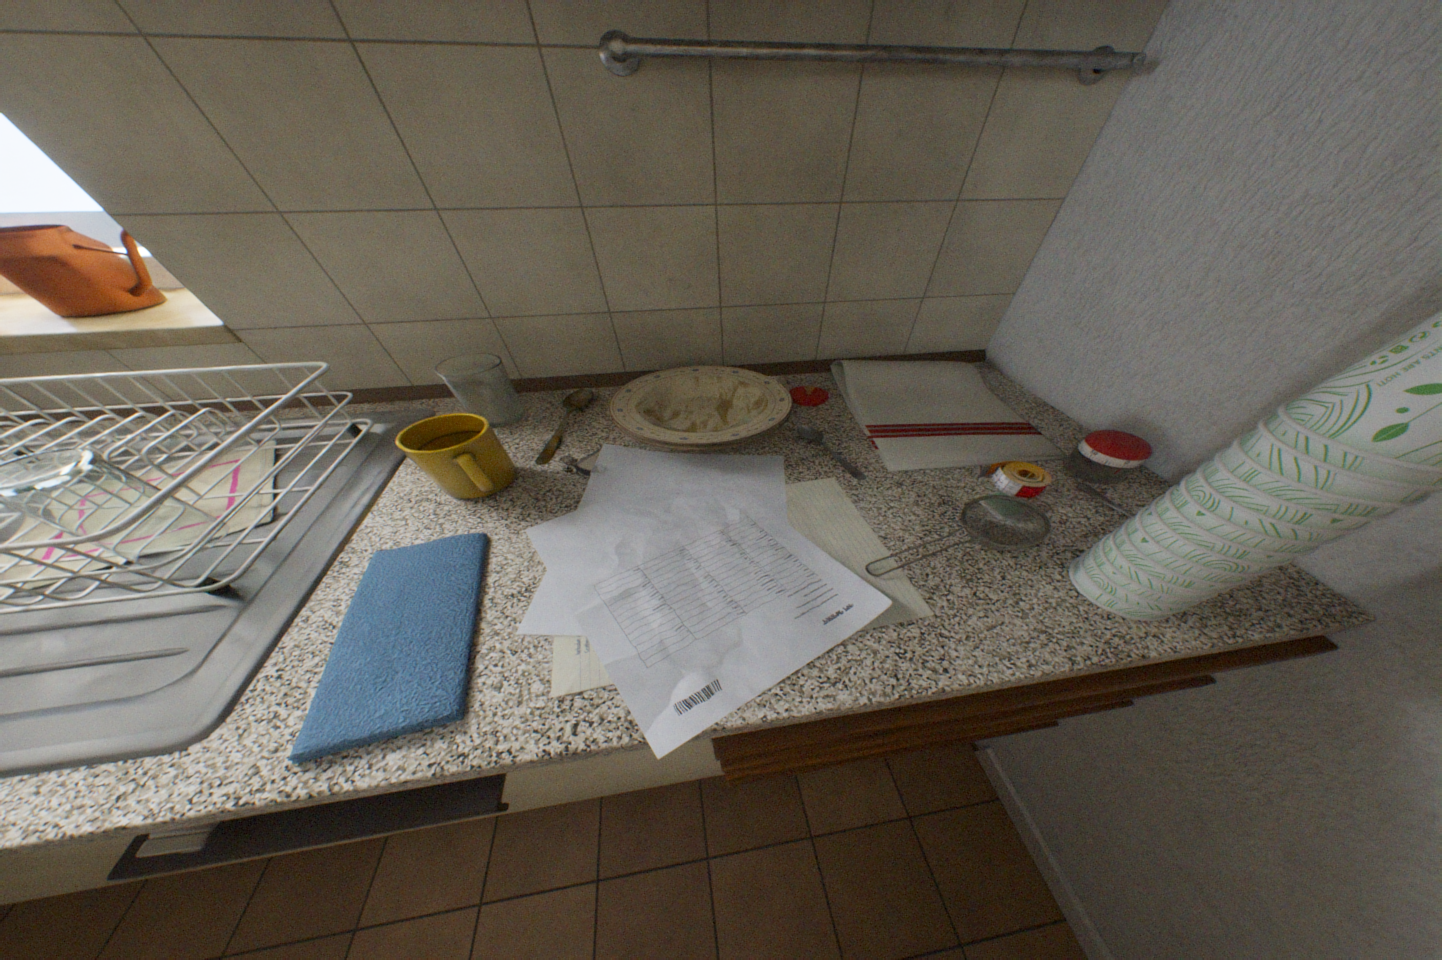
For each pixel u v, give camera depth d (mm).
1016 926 771
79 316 554
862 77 447
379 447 554
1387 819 379
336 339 578
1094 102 495
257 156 425
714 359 694
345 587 387
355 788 269
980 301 684
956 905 792
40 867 448
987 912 785
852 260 599
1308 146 362
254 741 289
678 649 339
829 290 630
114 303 560
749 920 776
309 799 268
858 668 330
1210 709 504
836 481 504
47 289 526
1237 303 423
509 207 490
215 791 268
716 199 515
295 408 634
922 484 502
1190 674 369
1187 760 539
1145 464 531
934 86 462
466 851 849
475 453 437
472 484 459
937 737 556
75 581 395
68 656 339
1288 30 363
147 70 372
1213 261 436
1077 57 420
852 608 367
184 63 372
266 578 399
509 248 523
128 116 391
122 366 563
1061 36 445
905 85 457
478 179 465
